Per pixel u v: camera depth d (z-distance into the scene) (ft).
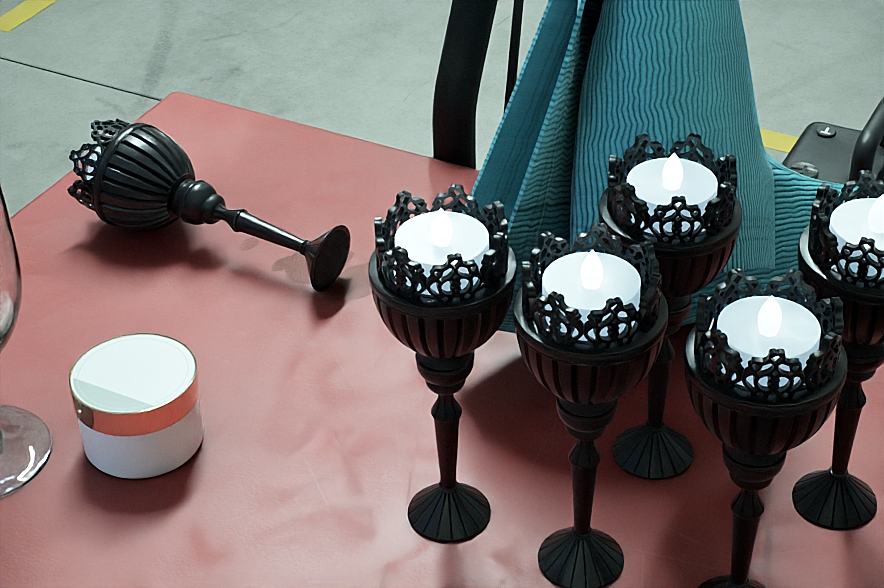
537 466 2.322
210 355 2.539
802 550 2.180
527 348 1.916
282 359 2.527
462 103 2.922
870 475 2.292
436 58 8.943
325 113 8.499
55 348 2.561
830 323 1.842
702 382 1.818
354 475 2.316
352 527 2.233
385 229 2.003
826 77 8.683
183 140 3.051
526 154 2.451
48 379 2.501
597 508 2.252
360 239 2.781
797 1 9.387
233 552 2.201
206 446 2.371
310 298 2.651
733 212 2.081
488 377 2.482
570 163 2.327
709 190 2.055
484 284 1.961
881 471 2.298
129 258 2.751
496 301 1.960
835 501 2.214
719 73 2.223
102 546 2.215
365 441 2.372
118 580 2.164
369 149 3.011
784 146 8.138
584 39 2.347
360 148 3.015
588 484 2.077
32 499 2.291
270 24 9.304
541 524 2.230
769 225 2.374
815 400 1.790
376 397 2.450
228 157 3.000
